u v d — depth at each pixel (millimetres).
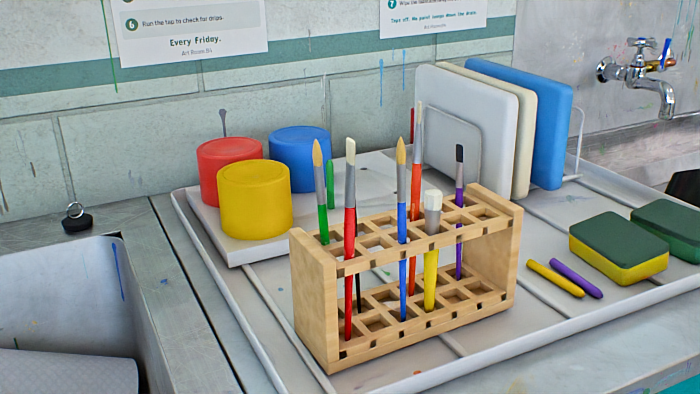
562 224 814
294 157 848
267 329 631
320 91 1010
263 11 921
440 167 953
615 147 1353
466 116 867
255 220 737
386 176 919
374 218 604
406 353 593
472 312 621
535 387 552
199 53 902
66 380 774
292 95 991
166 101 907
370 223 594
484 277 659
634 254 683
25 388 745
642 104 1358
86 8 819
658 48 1317
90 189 904
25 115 832
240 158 807
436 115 934
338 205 831
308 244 544
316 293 540
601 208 868
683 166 1396
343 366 562
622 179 921
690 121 1434
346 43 999
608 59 1259
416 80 965
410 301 622
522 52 1161
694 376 648
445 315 602
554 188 880
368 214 805
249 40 928
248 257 735
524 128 815
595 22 1214
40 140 851
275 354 595
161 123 915
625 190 917
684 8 1309
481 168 859
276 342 612
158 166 936
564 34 1190
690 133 1450
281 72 969
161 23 865
